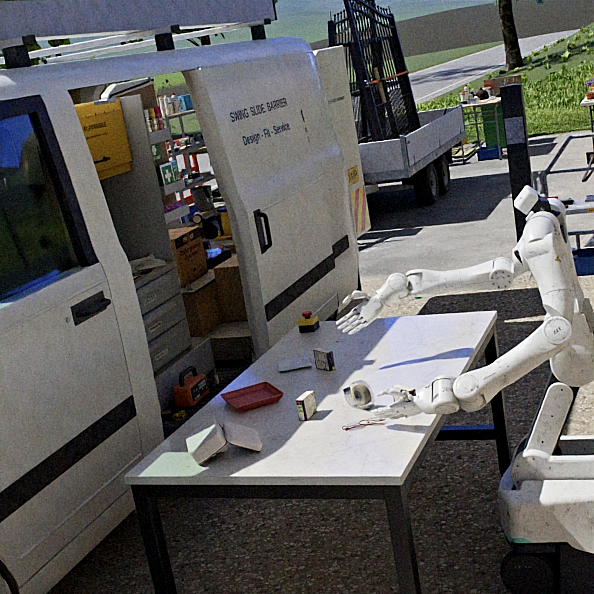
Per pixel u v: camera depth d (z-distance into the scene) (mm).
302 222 5257
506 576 3276
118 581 3881
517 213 7887
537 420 3286
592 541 3134
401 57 12271
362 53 11576
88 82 3794
